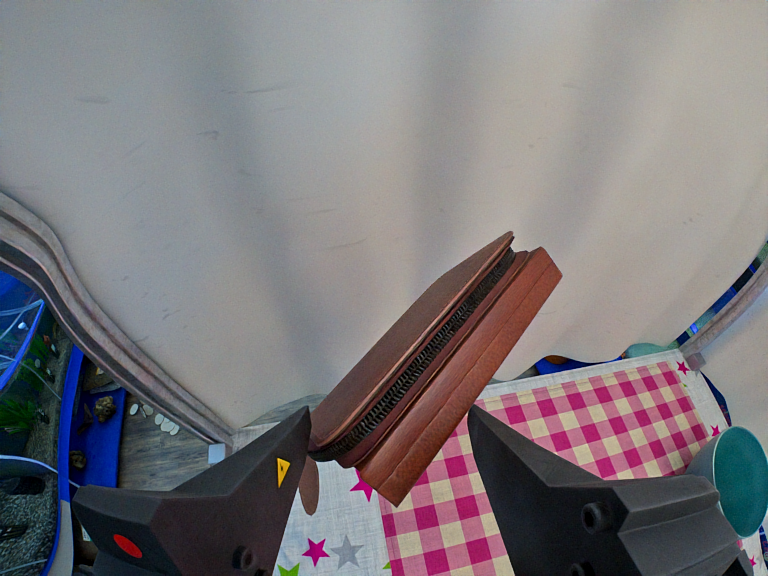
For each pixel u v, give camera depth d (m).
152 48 0.094
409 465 0.106
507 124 0.190
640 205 0.279
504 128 0.192
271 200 0.206
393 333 0.164
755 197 0.267
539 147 0.218
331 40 0.127
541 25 0.127
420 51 0.151
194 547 0.053
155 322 0.261
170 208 0.194
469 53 0.148
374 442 0.105
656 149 0.215
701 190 0.260
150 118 0.128
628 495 0.051
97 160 0.122
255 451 0.086
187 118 0.145
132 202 0.173
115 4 0.086
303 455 0.112
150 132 0.138
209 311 0.290
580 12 0.117
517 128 0.195
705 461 0.374
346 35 0.127
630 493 0.052
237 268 0.265
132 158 0.145
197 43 0.097
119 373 0.251
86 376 1.185
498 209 0.254
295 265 0.261
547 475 0.078
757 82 0.150
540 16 0.120
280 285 0.287
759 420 0.453
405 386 0.124
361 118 0.176
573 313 0.448
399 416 0.110
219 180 0.191
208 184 0.192
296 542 0.399
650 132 0.194
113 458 1.101
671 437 0.505
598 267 0.354
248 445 0.089
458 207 0.246
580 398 0.535
